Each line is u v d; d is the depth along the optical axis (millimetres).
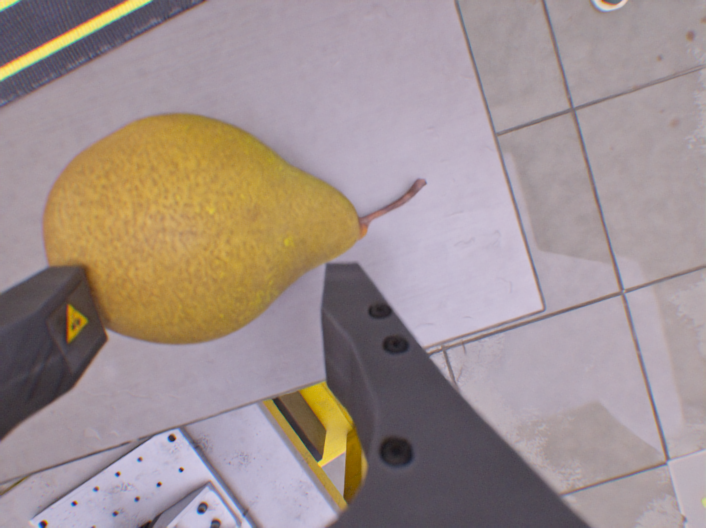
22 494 511
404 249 201
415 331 204
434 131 196
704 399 998
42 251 200
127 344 204
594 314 978
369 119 195
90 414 207
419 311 203
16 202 198
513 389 993
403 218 199
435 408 79
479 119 195
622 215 959
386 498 65
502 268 202
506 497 65
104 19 187
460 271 202
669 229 962
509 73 930
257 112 195
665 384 995
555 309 977
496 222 200
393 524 62
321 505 514
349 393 104
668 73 932
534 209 956
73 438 208
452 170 197
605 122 940
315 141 196
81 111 194
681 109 939
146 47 192
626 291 977
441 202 199
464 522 62
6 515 513
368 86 194
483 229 200
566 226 960
